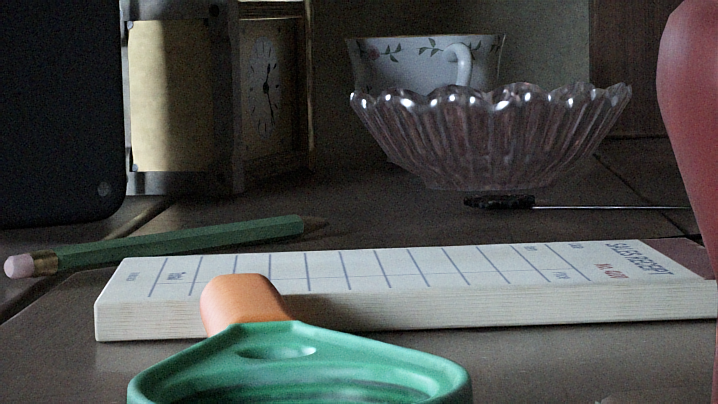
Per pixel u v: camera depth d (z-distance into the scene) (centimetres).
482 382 38.3
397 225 68.4
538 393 37.0
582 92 137.8
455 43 94.1
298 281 46.7
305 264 50.0
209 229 61.0
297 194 82.2
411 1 137.8
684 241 52.4
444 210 73.3
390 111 96.7
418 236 64.7
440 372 32.8
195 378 33.3
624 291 44.8
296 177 91.4
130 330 44.4
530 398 36.6
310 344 35.9
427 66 95.2
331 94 138.6
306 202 78.4
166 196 83.1
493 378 38.7
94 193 72.0
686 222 66.7
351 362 34.1
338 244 63.1
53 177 71.2
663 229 64.5
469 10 137.6
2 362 42.4
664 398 26.8
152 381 32.5
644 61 110.6
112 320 44.4
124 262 51.6
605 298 44.8
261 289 41.0
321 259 50.9
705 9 23.5
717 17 23.3
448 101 95.9
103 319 44.4
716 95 23.2
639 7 110.3
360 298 44.6
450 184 84.8
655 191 77.9
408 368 33.3
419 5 137.8
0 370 41.4
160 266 50.5
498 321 44.8
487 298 44.7
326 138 138.9
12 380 40.2
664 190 78.2
